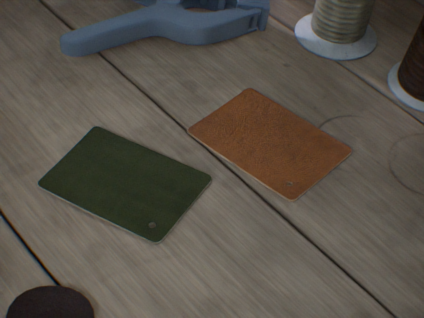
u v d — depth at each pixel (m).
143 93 0.489
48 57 0.511
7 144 0.454
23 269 0.392
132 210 0.419
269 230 0.416
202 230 0.414
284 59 0.516
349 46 0.515
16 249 0.401
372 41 0.526
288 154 0.451
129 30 0.495
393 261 0.403
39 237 0.407
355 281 0.399
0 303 0.377
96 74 0.500
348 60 0.516
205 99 0.485
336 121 0.476
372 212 0.426
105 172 0.437
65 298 0.378
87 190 0.427
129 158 0.445
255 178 0.438
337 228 0.418
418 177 0.445
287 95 0.491
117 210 0.418
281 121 0.470
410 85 0.478
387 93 0.496
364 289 0.395
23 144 0.454
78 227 0.413
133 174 0.437
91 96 0.485
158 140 0.460
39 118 0.470
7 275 0.389
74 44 0.479
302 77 0.503
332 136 0.466
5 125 0.465
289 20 0.547
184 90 0.491
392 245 0.410
